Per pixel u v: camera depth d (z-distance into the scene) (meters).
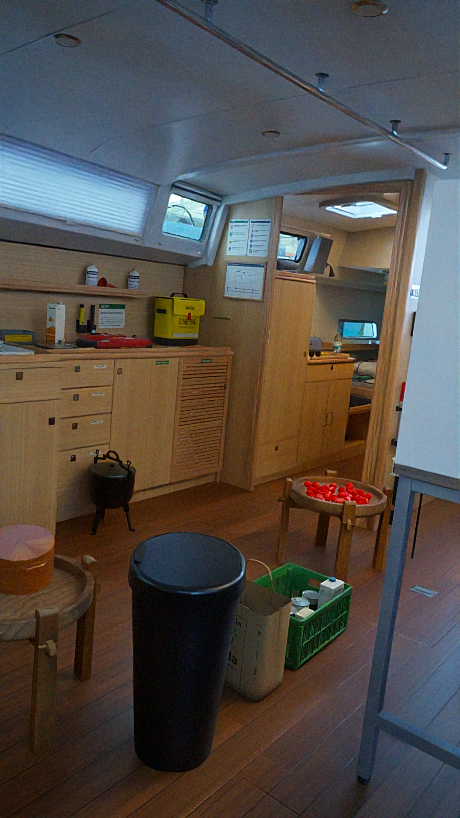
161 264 4.213
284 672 2.206
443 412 1.477
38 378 2.748
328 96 2.135
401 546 1.589
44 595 1.883
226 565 1.716
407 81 2.100
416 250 3.441
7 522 2.762
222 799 1.628
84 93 2.418
